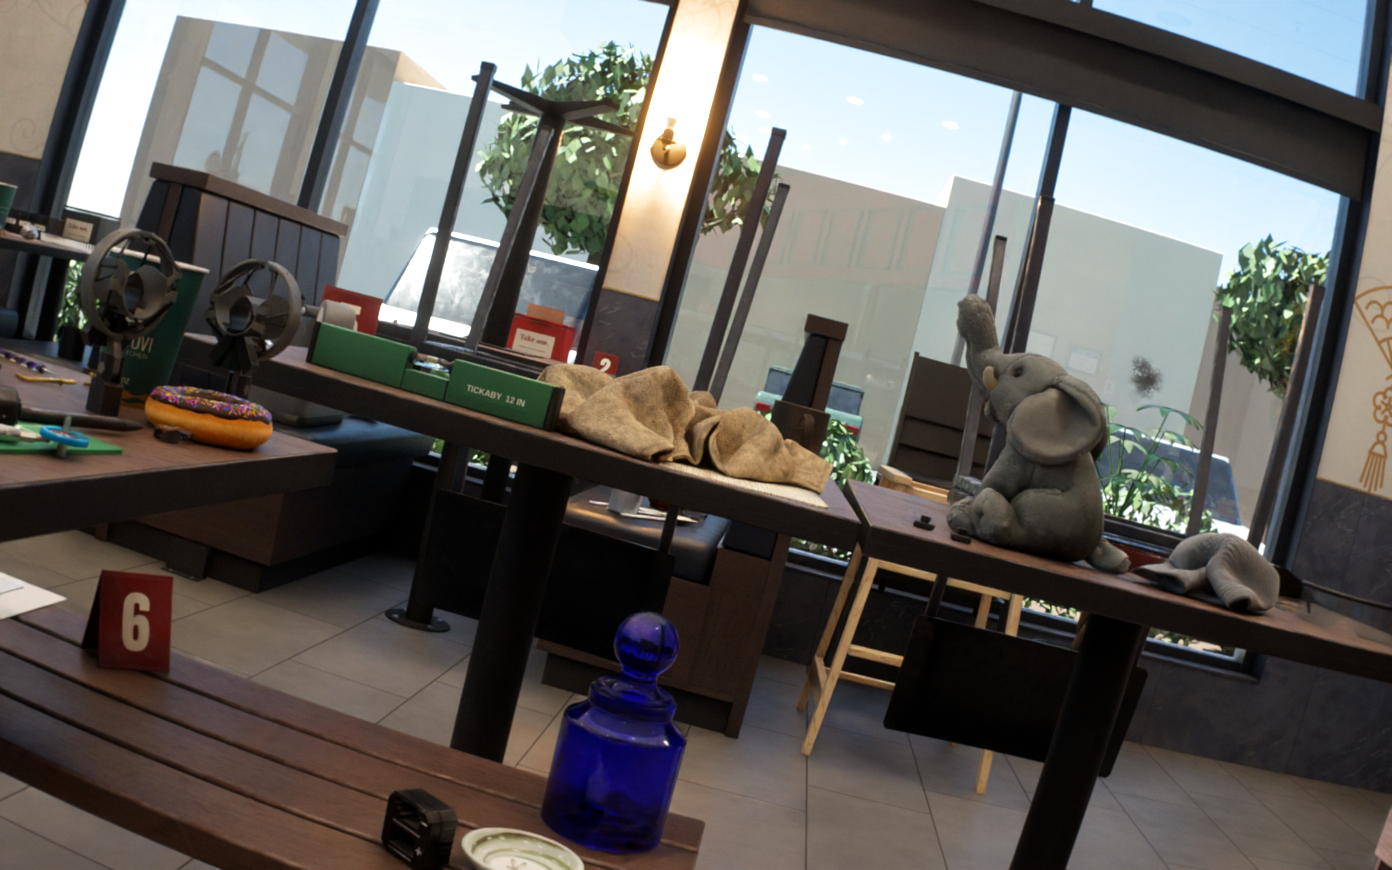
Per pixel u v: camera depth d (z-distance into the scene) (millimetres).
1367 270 4069
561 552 2070
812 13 4250
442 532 2074
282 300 1006
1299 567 4102
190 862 1631
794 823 2569
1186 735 4145
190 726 1029
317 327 1373
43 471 627
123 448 771
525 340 4051
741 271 1691
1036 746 2044
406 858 891
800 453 1488
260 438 913
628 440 1280
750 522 1239
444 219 1719
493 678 1606
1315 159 4123
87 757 882
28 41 4434
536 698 3025
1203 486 1949
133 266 938
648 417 1346
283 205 3722
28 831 1528
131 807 842
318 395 1265
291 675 2643
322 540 3571
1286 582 1706
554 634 2098
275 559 3231
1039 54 4194
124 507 704
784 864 2311
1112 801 3298
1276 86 4072
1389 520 4071
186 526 3217
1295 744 4114
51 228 4045
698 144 4241
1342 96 4052
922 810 2864
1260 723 4123
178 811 850
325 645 2953
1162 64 4160
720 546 3132
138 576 1128
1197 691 4140
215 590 3131
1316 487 4092
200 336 1311
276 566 3327
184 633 2688
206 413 876
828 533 1235
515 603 1603
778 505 1238
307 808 937
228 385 999
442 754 1161
